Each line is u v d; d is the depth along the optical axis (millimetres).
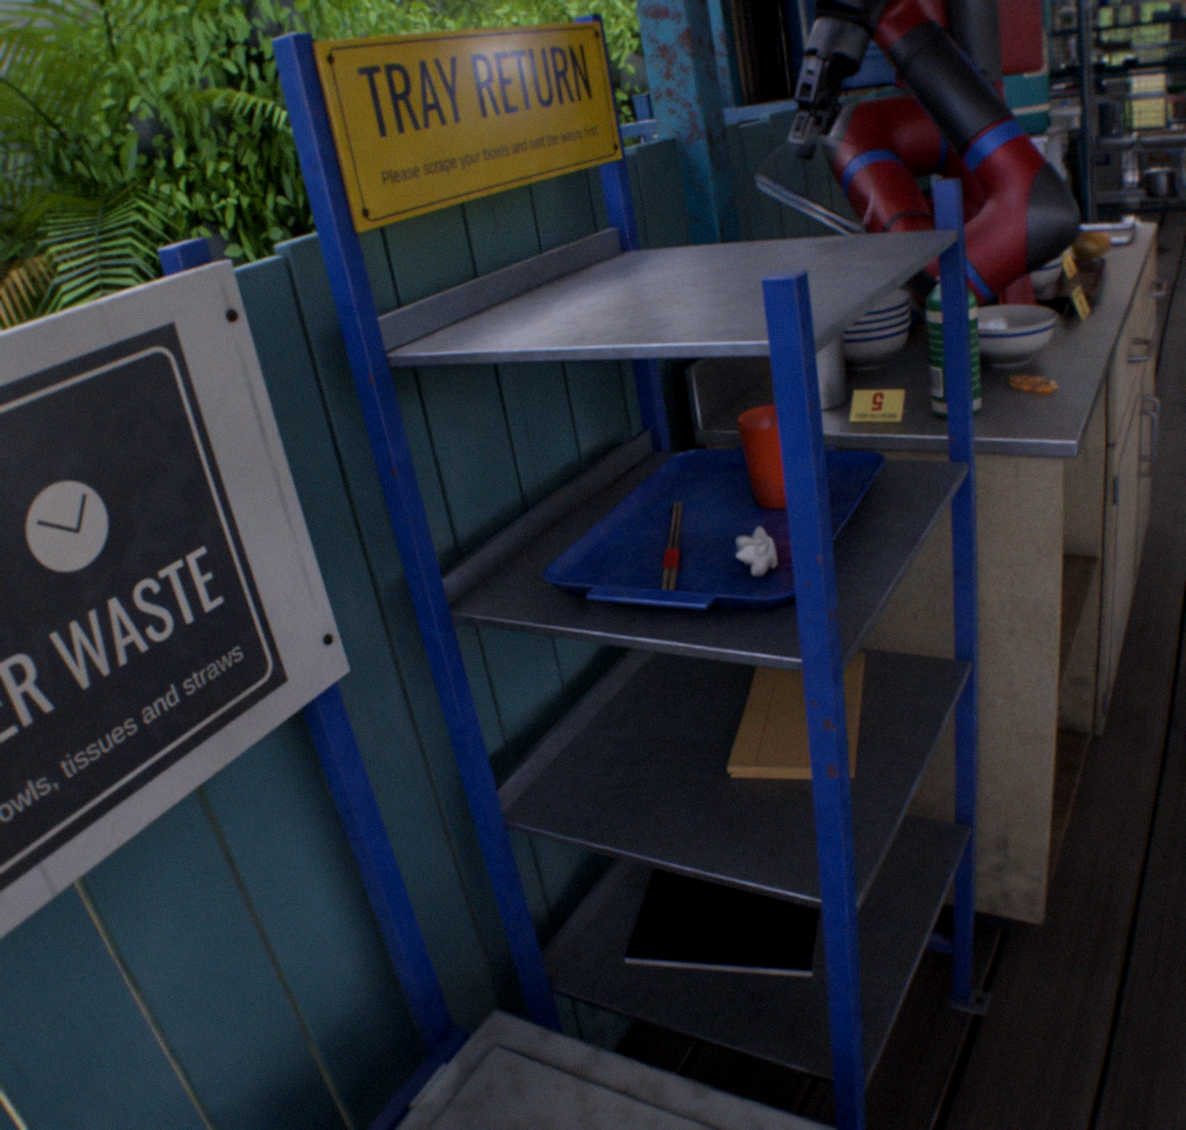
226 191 7371
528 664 1271
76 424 662
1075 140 7789
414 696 1098
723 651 867
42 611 653
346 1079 1048
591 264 1198
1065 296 1746
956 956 1472
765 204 1752
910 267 896
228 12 7571
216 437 762
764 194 1746
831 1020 965
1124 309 1701
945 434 1290
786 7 3905
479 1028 918
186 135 7605
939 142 1589
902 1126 1345
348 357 907
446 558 1124
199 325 738
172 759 750
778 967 1188
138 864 820
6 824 639
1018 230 1294
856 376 1582
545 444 1262
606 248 1225
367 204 867
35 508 643
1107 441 1680
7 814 640
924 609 1417
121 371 687
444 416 1101
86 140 7758
